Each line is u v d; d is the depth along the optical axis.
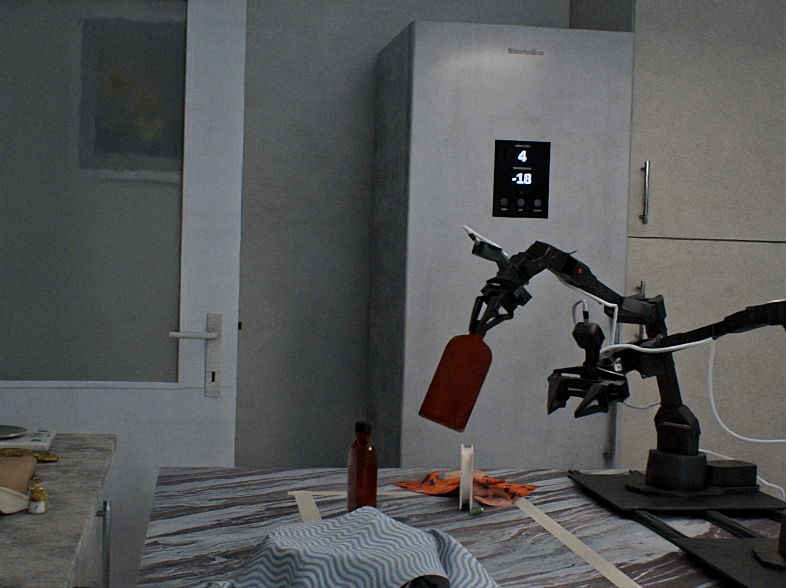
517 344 3.343
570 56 3.339
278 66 3.871
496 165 3.316
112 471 3.331
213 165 3.354
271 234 3.885
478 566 1.982
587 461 3.385
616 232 3.376
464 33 3.292
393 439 3.408
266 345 3.895
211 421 3.377
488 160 3.313
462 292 3.314
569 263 2.527
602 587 2.051
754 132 3.499
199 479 2.895
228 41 3.350
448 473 2.993
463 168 3.304
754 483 2.827
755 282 3.514
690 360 3.492
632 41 3.365
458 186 3.303
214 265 3.364
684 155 3.469
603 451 3.391
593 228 3.365
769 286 3.521
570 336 3.365
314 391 3.923
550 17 4.002
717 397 3.508
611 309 2.656
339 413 3.938
